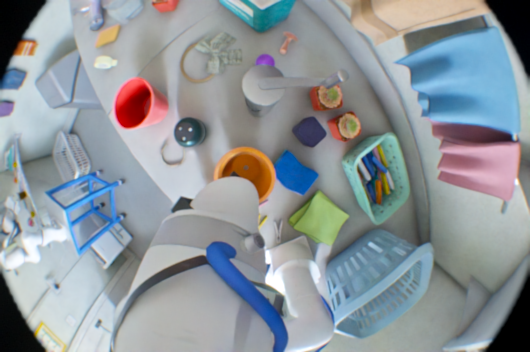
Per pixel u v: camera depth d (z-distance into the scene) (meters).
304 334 0.206
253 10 0.211
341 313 0.276
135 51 0.267
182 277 0.051
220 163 0.273
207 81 0.319
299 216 0.414
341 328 0.319
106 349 0.363
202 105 0.333
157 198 1.305
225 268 0.052
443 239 0.363
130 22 0.229
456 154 0.161
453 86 0.102
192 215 0.081
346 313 0.268
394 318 0.387
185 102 0.327
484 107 0.067
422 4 0.053
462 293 0.222
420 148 0.327
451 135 0.172
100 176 1.183
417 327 0.292
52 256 0.474
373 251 0.379
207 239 0.070
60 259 0.550
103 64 0.243
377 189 0.377
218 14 0.269
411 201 0.463
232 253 0.066
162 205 1.326
